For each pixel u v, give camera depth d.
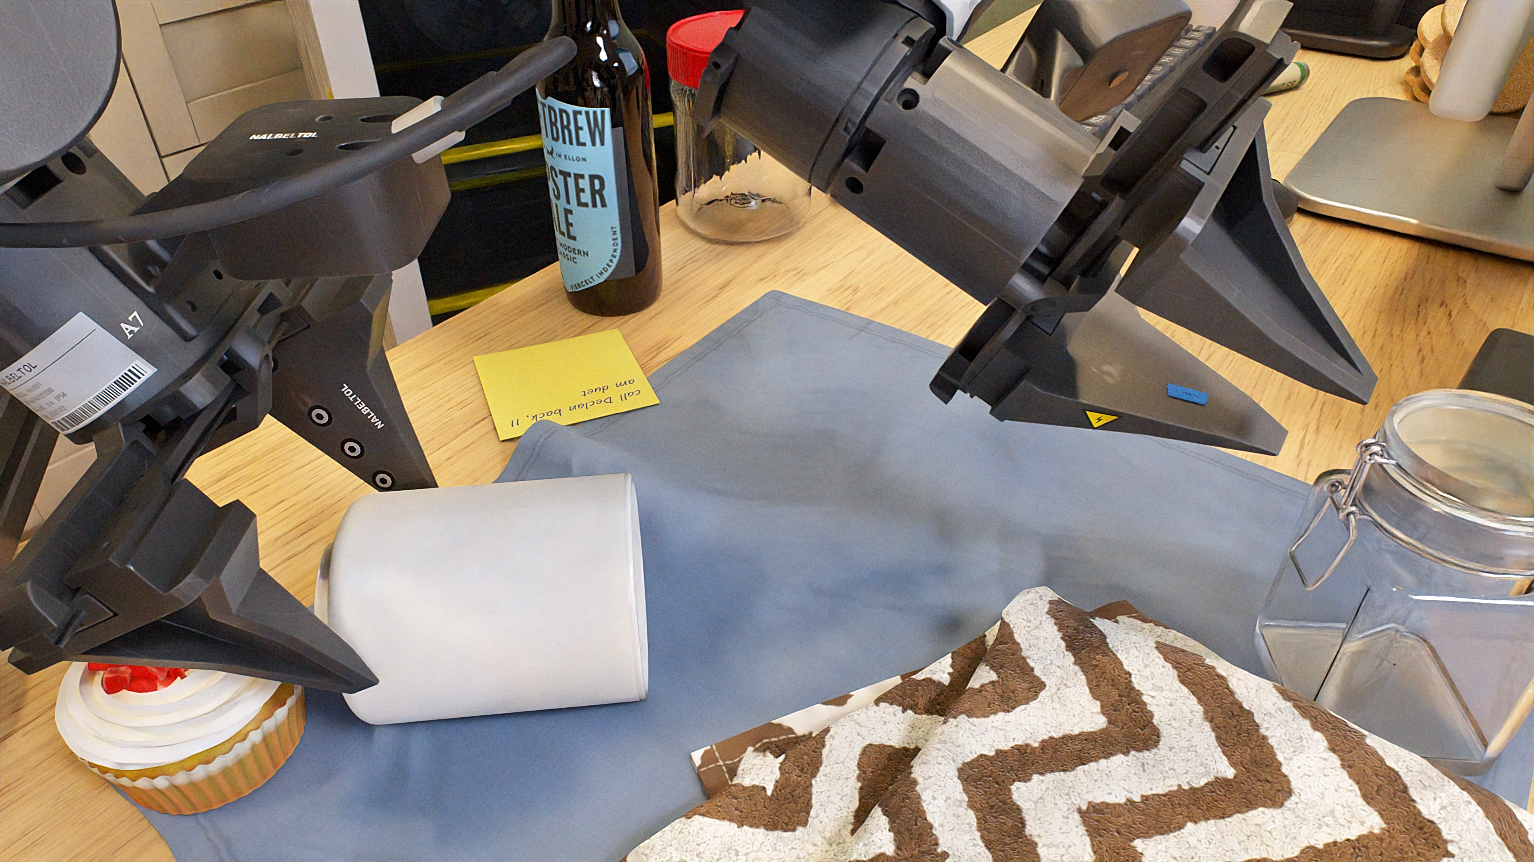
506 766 0.340
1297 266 0.286
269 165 0.233
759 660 0.375
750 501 0.444
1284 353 0.279
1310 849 0.276
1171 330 0.554
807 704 0.360
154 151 1.407
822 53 0.290
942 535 0.427
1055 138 0.290
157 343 0.262
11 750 0.349
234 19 1.438
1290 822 0.284
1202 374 0.331
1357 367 0.291
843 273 0.607
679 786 0.334
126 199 0.262
